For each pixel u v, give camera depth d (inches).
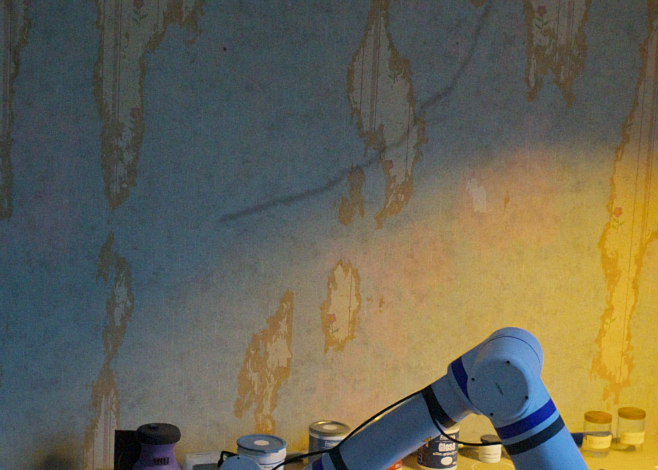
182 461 189.67
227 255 186.53
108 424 186.43
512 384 145.78
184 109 182.06
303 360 191.39
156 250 184.18
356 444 157.15
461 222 193.54
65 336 183.18
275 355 190.33
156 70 180.40
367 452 156.52
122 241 182.93
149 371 186.58
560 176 195.90
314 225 188.68
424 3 187.30
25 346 182.16
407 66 188.15
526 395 145.72
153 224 183.53
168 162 182.68
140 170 181.99
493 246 195.22
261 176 185.88
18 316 181.32
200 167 183.78
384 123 188.67
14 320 181.28
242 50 182.59
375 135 188.65
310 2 183.67
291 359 190.96
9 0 174.71
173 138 182.33
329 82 185.99
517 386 145.73
